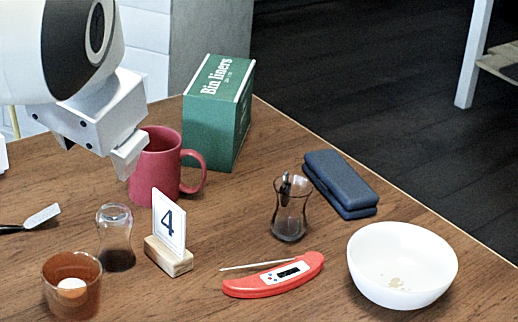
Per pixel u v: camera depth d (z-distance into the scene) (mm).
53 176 1154
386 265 1012
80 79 448
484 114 3168
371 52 3651
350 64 3496
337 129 2927
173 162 1080
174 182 1101
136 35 2168
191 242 1043
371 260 1011
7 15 407
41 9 409
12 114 1443
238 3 2537
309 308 944
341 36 3802
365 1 4341
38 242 1009
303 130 1350
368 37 3826
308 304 951
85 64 443
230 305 937
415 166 2732
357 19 4051
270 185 1185
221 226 1081
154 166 1067
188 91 1156
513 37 4087
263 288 947
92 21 443
